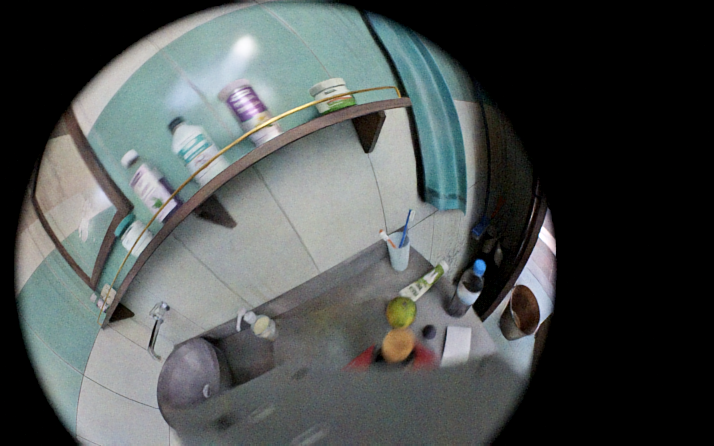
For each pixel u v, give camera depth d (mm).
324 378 68
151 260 365
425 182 301
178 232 339
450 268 675
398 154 289
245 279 463
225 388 328
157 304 391
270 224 375
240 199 326
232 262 421
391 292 398
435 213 416
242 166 180
